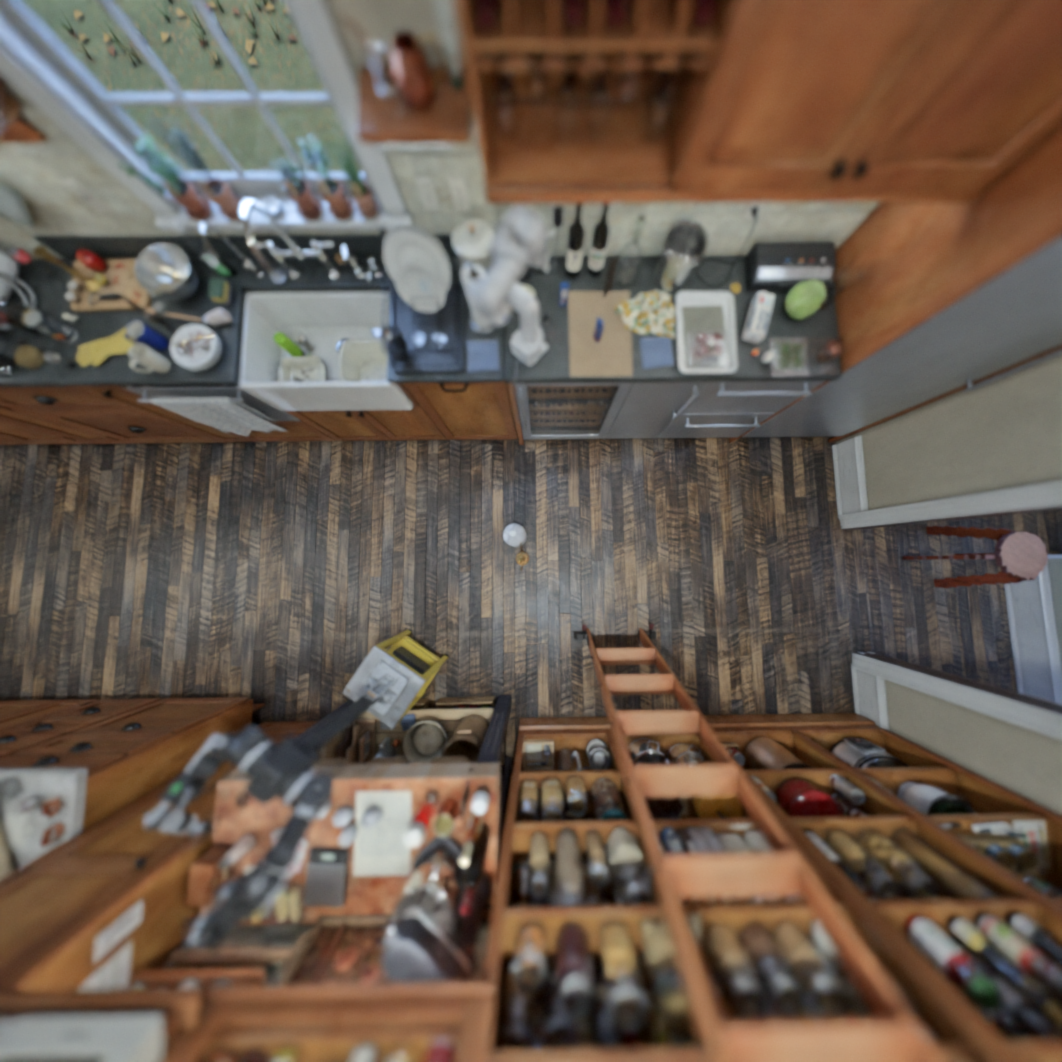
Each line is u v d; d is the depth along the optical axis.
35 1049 0.688
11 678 2.241
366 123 0.931
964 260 1.059
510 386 1.588
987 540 2.356
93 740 1.624
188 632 2.272
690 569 2.328
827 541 2.349
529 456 2.389
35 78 0.955
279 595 2.297
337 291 1.546
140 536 2.325
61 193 1.255
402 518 2.346
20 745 1.579
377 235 1.427
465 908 1.025
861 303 1.400
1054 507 1.387
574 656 2.273
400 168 1.188
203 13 0.900
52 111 1.021
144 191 1.242
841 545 2.347
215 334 1.470
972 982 0.877
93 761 1.443
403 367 1.479
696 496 2.371
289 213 1.332
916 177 0.972
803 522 2.360
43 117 1.042
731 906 1.044
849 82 0.776
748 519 2.359
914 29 0.702
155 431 2.092
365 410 1.822
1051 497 1.379
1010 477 1.510
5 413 1.823
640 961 1.019
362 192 1.275
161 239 1.426
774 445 2.406
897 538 2.354
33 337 1.485
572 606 2.302
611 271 1.397
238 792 1.331
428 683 2.122
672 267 1.389
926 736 1.855
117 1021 0.729
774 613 2.305
